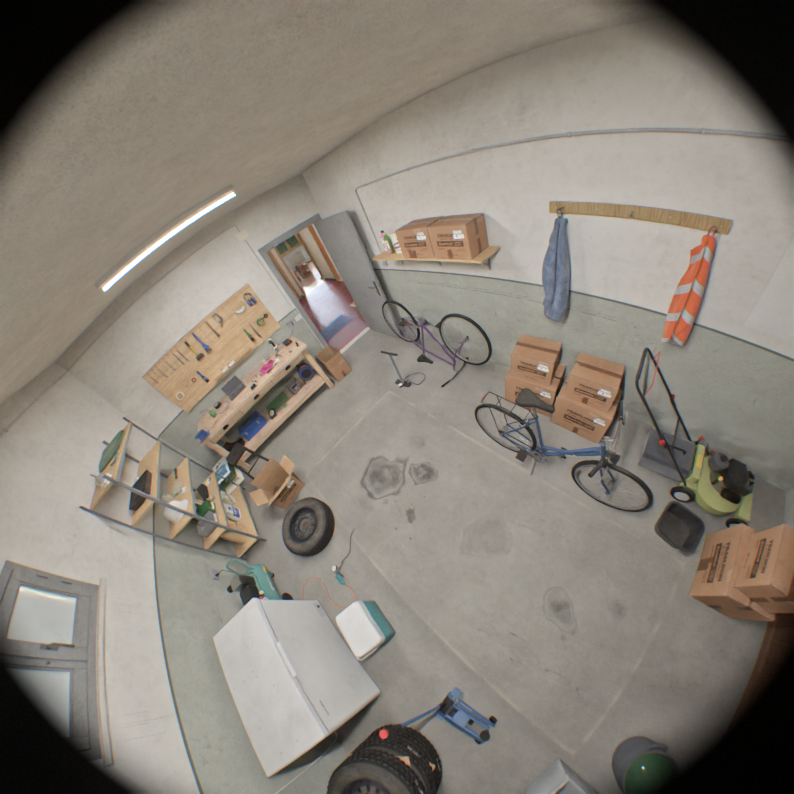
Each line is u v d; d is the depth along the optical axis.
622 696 0.828
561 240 1.373
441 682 1.305
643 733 0.619
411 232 2.054
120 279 1.484
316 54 0.426
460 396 2.948
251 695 0.947
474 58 0.742
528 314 2.188
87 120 0.202
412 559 2.000
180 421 2.984
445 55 0.663
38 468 0.977
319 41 0.371
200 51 0.233
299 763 0.825
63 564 0.787
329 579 2.097
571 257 1.507
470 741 0.972
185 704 0.756
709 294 0.925
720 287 0.851
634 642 1.009
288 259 10.362
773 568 0.515
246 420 3.515
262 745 0.738
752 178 0.442
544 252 1.636
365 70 0.635
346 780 0.696
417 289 3.121
